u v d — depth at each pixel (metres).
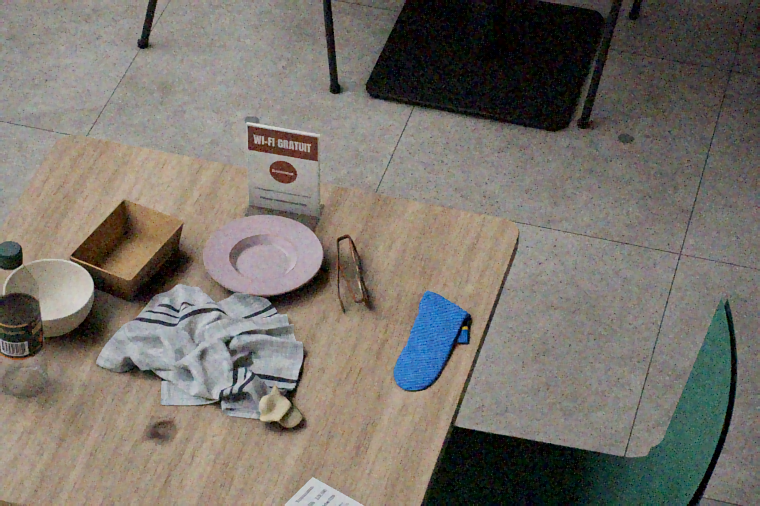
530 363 4.040
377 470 2.829
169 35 4.769
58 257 3.121
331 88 4.620
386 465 2.836
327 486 2.807
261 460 2.839
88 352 2.981
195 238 3.156
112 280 3.035
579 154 4.490
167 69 4.679
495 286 3.090
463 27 4.779
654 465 3.187
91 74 4.662
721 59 4.735
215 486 2.805
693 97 4.635
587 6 4.872
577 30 4.778
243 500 2.788
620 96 4.634
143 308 3.046
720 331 2.982
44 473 2.817
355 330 3.020
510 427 3.920
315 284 3.088
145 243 3.142
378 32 4.788
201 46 4.741
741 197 4.397
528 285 4.196
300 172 3.142
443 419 2.898
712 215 4.355
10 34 4.763
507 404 3.962
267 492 2.799
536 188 4.408
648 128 4.556
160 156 3.291
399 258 3.131
